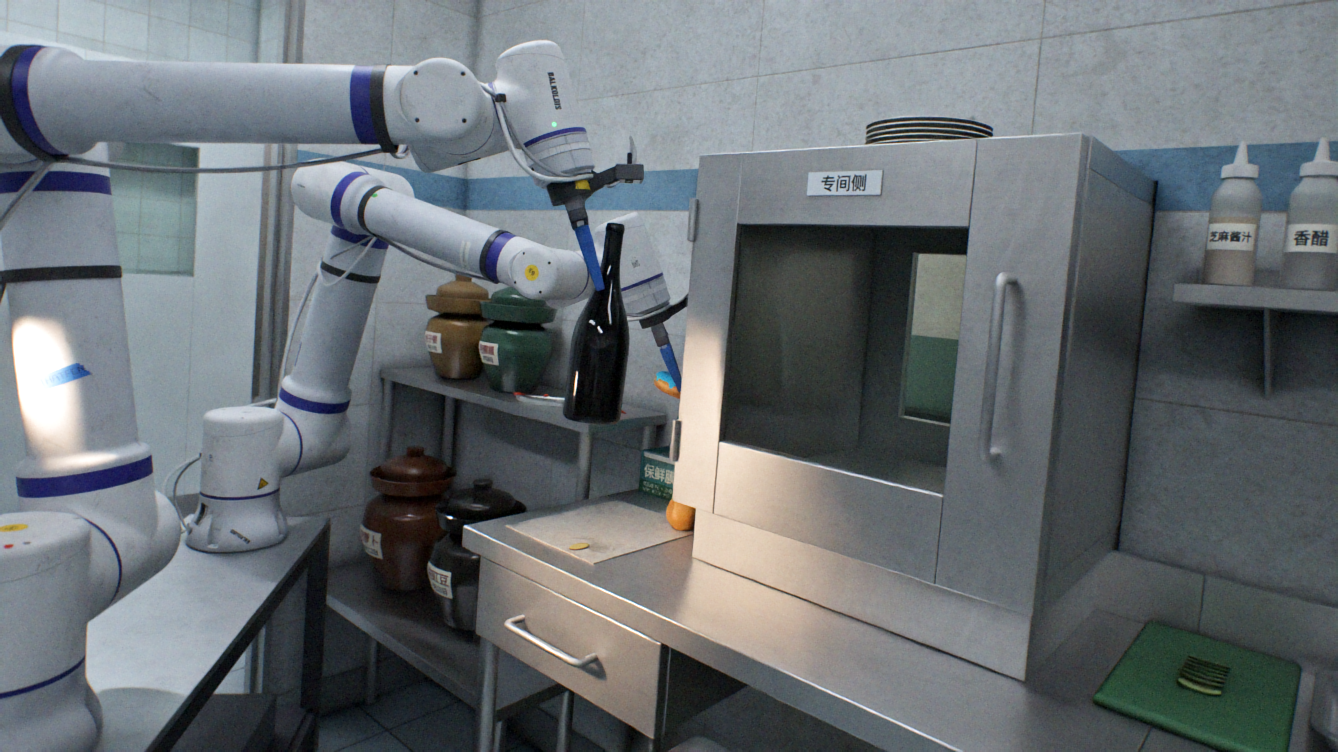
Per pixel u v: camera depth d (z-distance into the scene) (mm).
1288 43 1153
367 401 2319
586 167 1156
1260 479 1168
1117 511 1271
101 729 1028
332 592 2116
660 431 1949
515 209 2338
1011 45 1411
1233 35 1197
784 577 1261
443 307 2180
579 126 1154
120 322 1135
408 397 2419
